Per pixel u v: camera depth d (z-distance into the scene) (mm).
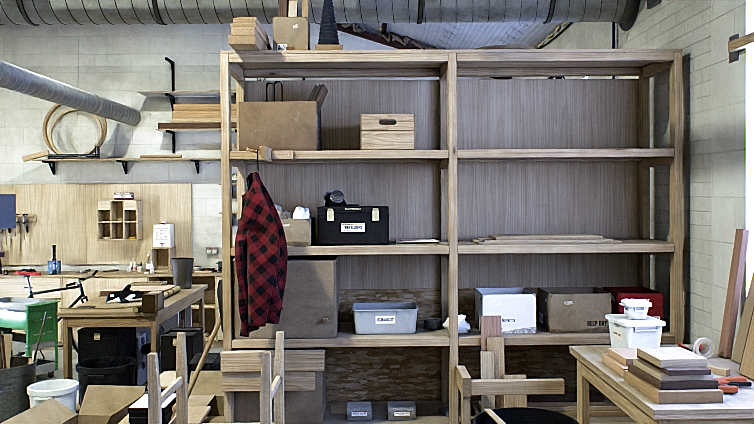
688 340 4076
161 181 9217
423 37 8847
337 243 4094
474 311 4553
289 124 4017
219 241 9239
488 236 4548
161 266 9190
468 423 3755
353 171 4529
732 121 3562
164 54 9195
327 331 4019
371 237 4096
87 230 9194
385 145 4048
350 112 4524
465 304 4552
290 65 4337
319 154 3985
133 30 9184
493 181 4543
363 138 4046
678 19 4175
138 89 9196
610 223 4558
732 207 3569
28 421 4059
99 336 6010
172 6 4786
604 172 4553
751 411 2625
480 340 4013
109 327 6163
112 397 4437
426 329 4255
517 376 3940
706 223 3847
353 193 4531
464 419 3754
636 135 4553
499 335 3992
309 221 4076
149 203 9201
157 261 9187
